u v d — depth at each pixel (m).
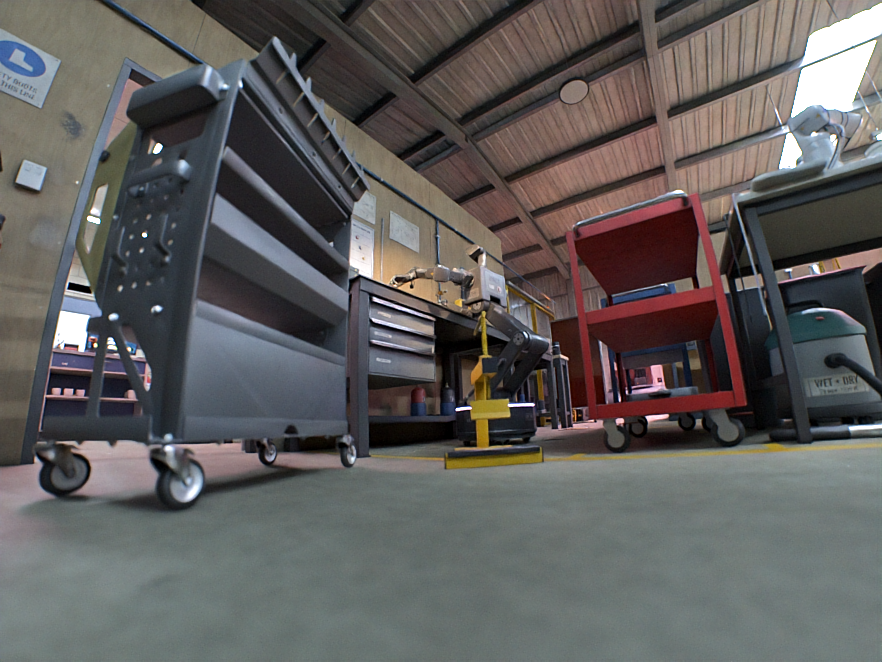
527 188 6.206
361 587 0.281
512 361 2.044
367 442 1.621
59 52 1.271
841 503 0.360
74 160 1.300
